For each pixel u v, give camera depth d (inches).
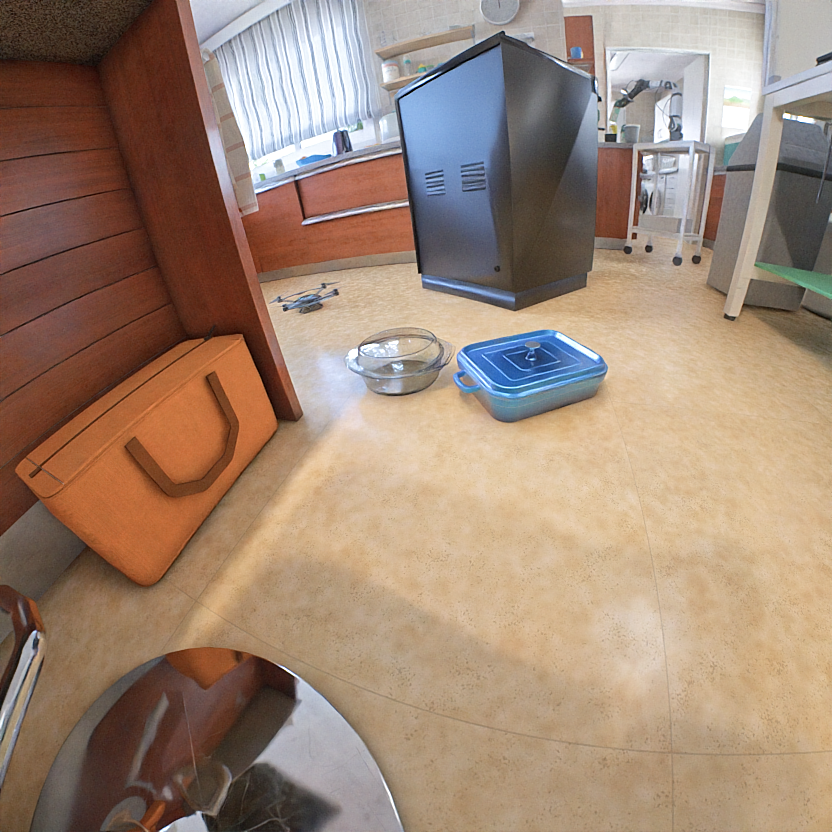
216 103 15.40
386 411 27.21
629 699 8.42
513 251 37.72
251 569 16.26
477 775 7.62
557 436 21.55
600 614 11.55
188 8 9.81
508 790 7.01
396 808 6.82
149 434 15.20
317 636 12.93
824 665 5.96
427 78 32.60
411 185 48.19
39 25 6.54
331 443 24.75
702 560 11.90
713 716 6.74
